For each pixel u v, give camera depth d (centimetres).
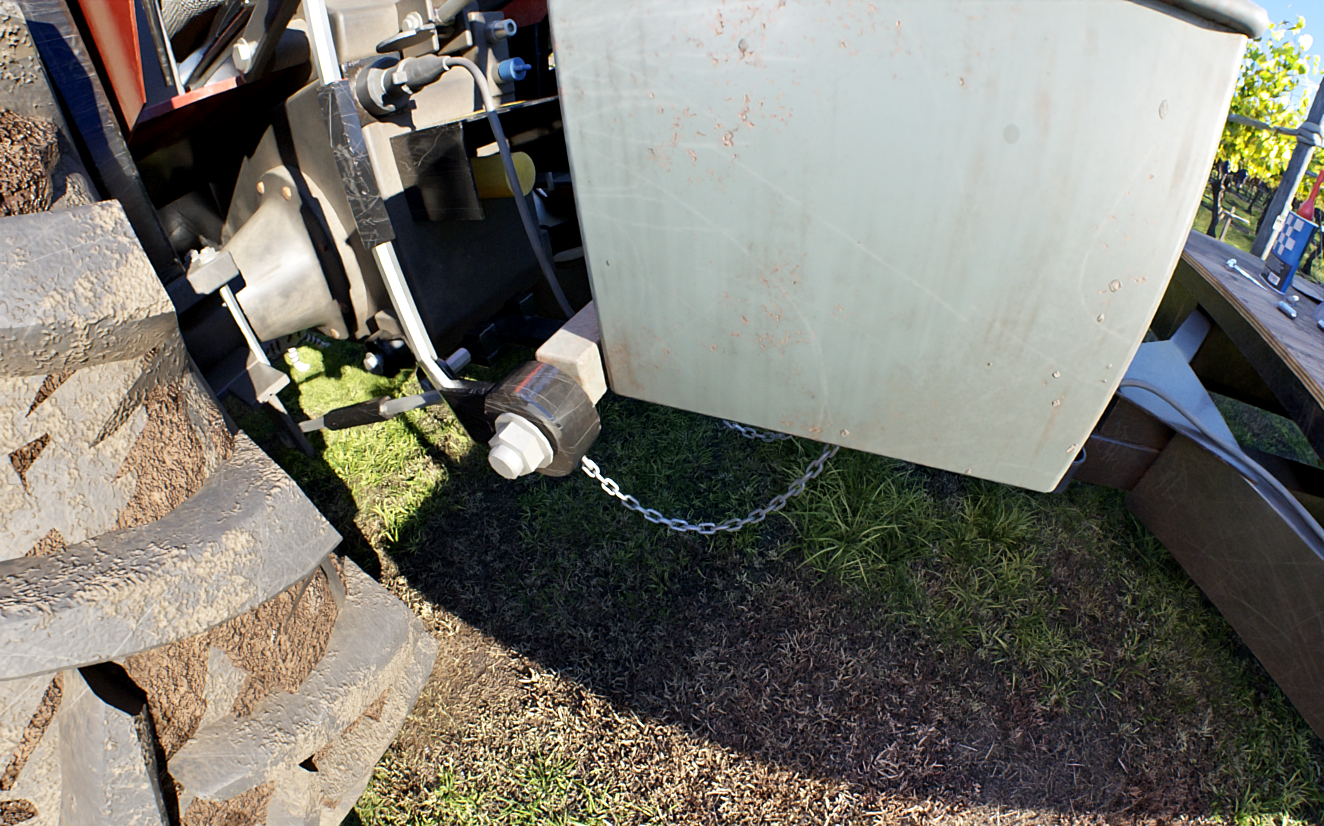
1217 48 7.3
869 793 51.8
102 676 9.3
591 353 28.2
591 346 28.4
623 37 15.9
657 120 18.0
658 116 17.8
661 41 15.6
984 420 21.4
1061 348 17.4
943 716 59.0
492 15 50.3
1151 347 47.5
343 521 91.0
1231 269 55.5
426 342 39.3
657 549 86.3
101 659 8.5
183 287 31.7
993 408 20.8
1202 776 38.2
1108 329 15.8
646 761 57.7
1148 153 11.0
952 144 14.4
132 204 24.6
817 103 15.4
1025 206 14.6
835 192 17.5
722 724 61.6
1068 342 17.1
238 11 28.7
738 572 82.2
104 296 9.6
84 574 8.8
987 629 69.1
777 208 18.8
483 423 30.6
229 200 62.7
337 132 27.1
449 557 84.8
